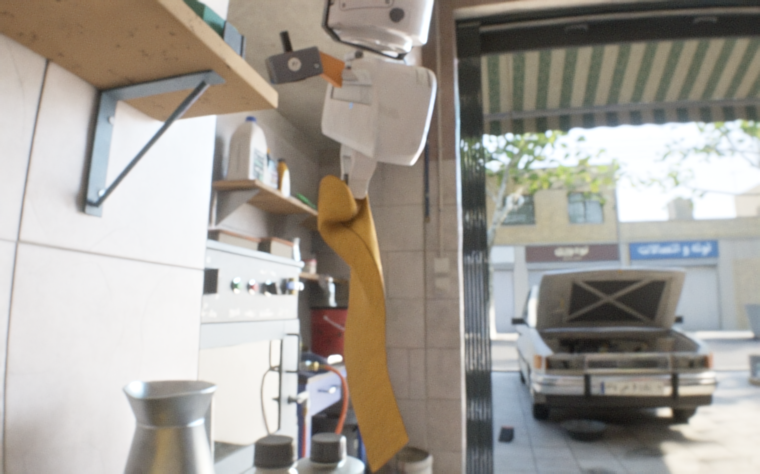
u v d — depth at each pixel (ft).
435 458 8.348
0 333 1.165
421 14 1.216
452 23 9.761
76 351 1.423
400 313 8.806
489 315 8.855
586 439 11.640
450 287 8.820
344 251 1.327
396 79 1.058
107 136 1.566
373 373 1.322
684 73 13.358
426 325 8.808
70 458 1.354
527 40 10.376
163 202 1.882
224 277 3.159
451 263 8.894
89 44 1.258
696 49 12.530
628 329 14.953
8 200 1.212
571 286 14.151
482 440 8.624
